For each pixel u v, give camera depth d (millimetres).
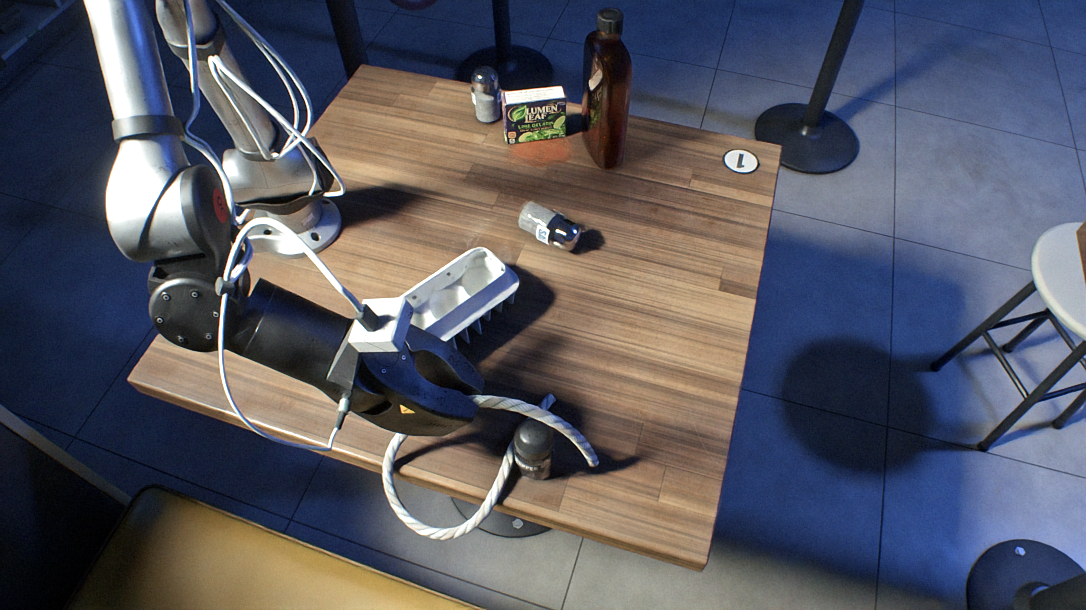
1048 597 1212
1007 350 1622
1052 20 2481
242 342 525
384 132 995
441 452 712
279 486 1458
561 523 672
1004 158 2027
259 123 701
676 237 875
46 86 2292
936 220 1879
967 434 1509
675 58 2304
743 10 2476
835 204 1914
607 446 714
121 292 1761
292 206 816
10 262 1828
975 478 1449
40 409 1564
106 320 1710
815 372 1606
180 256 514
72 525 971
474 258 800
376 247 870
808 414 1545
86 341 1674
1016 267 1783
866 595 1316
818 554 1365
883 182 1964
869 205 1912
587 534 675
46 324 1705
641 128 994
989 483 1441
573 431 630
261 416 736
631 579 1344
